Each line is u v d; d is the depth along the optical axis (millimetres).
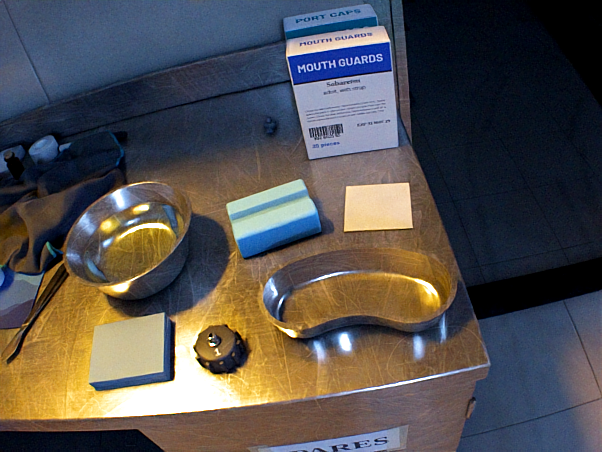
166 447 516
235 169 647
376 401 461
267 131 684
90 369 450
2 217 641
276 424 481
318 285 493
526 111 2015
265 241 527
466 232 1615
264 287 463
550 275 1436
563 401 1160
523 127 1942
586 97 2033
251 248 528
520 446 1107
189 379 446
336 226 549
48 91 751
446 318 447
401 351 433
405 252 467
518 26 2591
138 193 567
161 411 427
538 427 1130
